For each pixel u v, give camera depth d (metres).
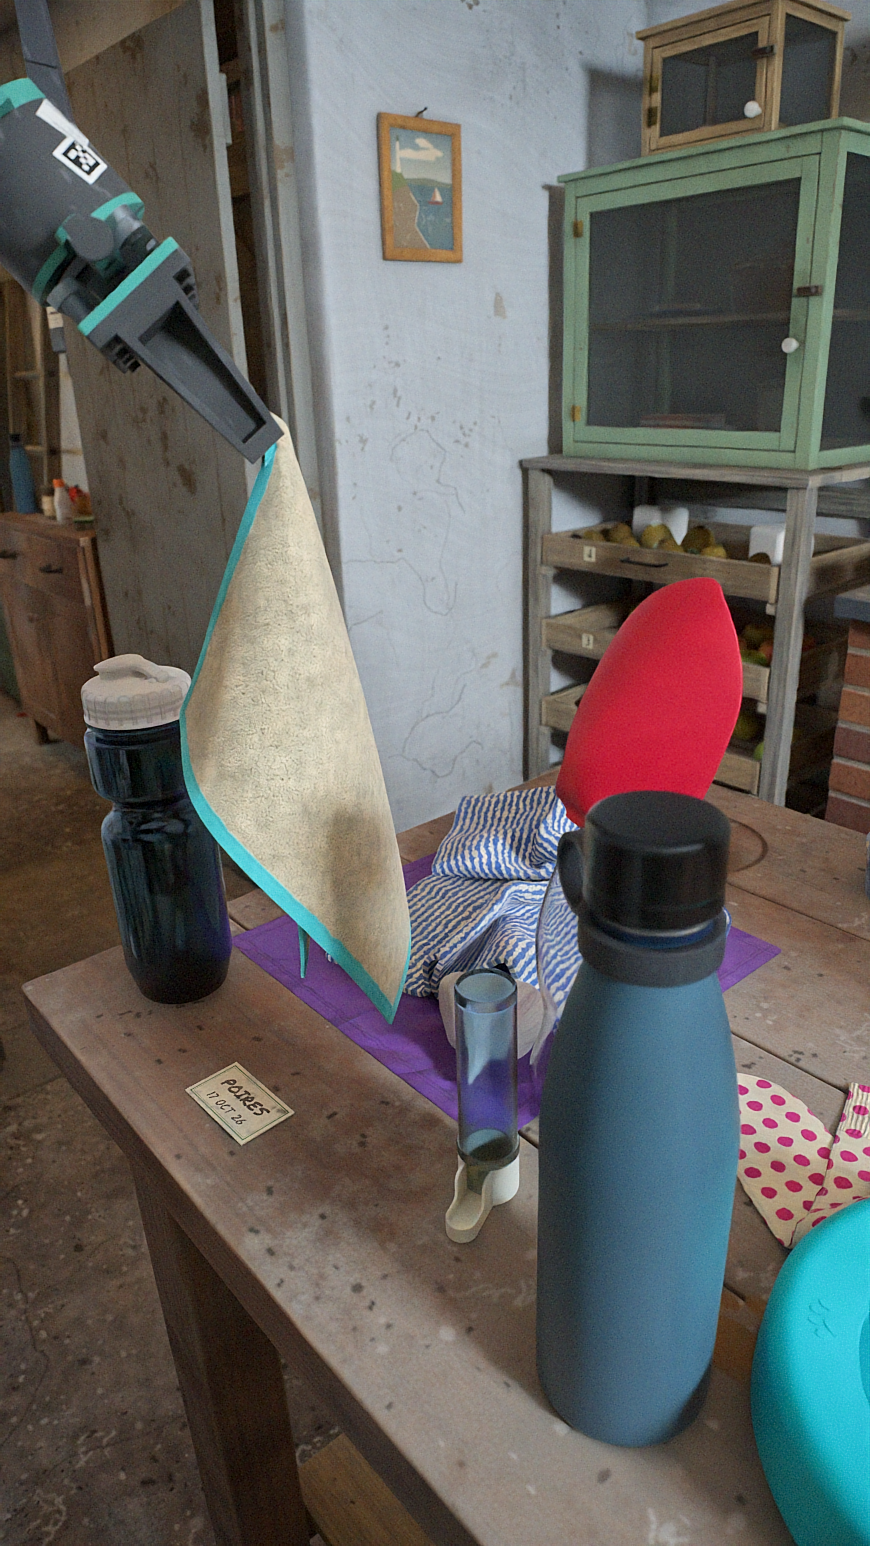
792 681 1.888
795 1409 0.338
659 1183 0.316
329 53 1.692
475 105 1.918
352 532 2.012
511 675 2.443
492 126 1.959
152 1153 0.536
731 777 2.042
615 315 2.031
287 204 1.791
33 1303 1.407
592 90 2.100
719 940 0.303
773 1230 0.464
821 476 1.738
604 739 0.443
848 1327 0.372
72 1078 0.638
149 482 2.337
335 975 0.681
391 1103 0.561
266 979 0.681
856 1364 0.360
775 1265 0.449
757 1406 0.365
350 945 0.456
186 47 1.762
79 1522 1.122
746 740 2.266
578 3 2.012
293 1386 1.277
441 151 1.881
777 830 0.864
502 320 2.112
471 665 2.342
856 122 1.587
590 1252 0.336
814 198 1.646
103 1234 1.522
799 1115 0.535
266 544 0.407
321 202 1.764
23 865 2.707
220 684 0.426
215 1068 0.595
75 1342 1.346
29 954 2.286
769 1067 0.576
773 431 1.837
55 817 2.999
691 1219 0.324
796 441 1.805
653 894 0.289
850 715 1.830
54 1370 1.307
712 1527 0.346
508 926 0.682
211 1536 1.106
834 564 1.962
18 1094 1.836
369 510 2.024
